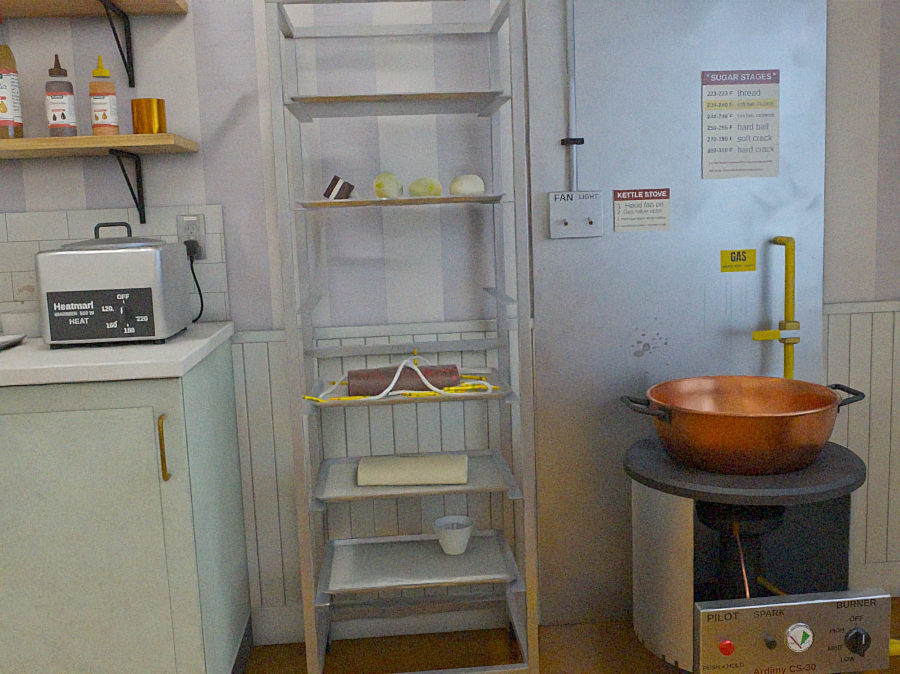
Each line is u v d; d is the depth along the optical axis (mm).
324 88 2278
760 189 2387
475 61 2300
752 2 2320
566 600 2496
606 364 2416
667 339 2421
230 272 2319
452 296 2375
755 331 2320
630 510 2477
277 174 1868
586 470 2451
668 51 2319
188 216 2279
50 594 1778
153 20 2222
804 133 2377
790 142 2377
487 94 1917
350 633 2463
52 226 2259
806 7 2334
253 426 2371
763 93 2350
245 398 2361
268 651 2413
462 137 2323
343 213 2323
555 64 2300
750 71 2339
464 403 2411
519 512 2463
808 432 1851
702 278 2407
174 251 2027
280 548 2422
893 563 2571
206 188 2286
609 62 2310
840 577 2091
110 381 1737
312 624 2004
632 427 2445
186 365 1762
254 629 2439
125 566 1783
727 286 2415
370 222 2332
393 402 1988
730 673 1792
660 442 2175
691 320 2419
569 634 2446
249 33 2245
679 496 1887
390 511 2433
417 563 2206
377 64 2280
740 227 2397
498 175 2279
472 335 2387
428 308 2374
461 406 2411
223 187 2289
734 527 1941
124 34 2221
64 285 1894
